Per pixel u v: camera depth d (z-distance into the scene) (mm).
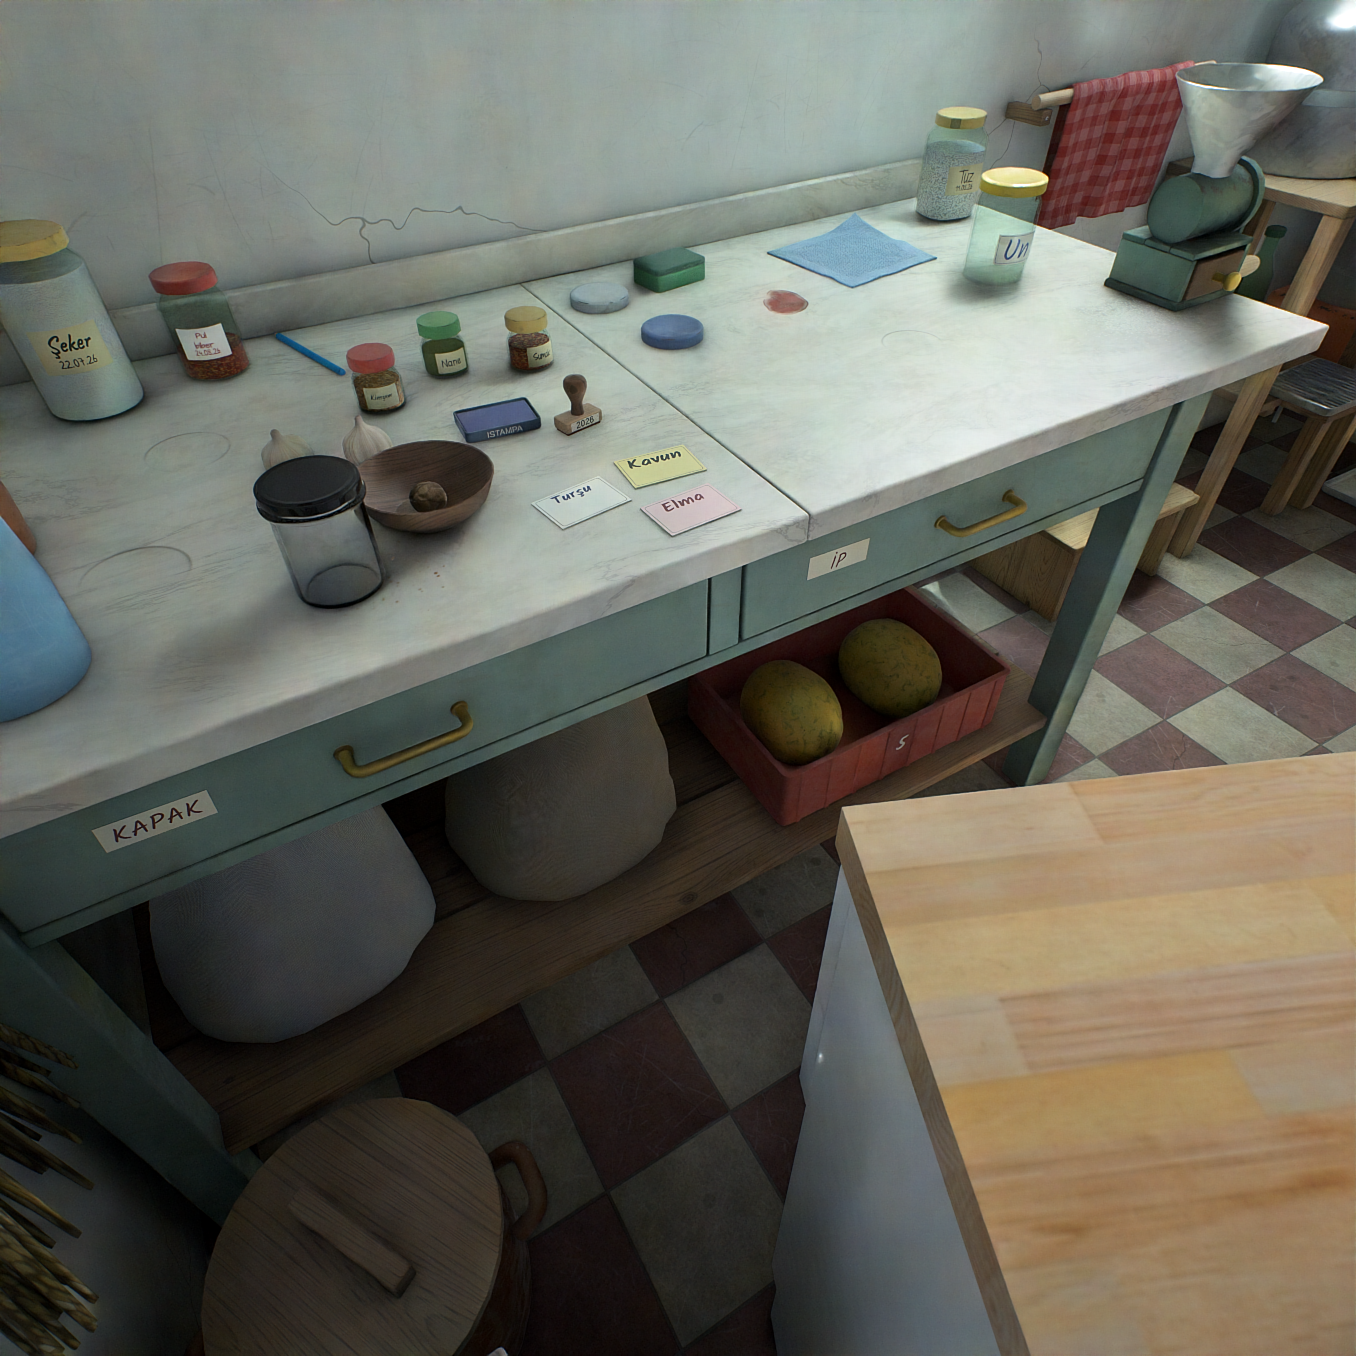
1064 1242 370
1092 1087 414
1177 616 2098
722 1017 1402
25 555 681
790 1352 985
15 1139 634
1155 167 1819
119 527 895
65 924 773
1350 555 2259
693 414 1058
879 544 1036
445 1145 947
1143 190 1841
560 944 1280
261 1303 852
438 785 1497
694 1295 1142
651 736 1279
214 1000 1083
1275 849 508
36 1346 598
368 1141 952
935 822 523
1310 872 497
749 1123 1289
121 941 1348
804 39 1392
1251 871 498
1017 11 1555
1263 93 1081
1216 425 2747
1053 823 522
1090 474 1179
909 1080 456
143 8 1001
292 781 802
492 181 1280
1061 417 1040
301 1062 1165
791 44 1386
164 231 1124
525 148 1277
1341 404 1957
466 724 829
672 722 1597
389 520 840
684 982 1445
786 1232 924
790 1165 1249
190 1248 1140
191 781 748
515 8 1174
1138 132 1744
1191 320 1229
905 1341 517
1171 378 1106
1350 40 1690
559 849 1235
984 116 1456
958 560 1145
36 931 763
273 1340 832
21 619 670
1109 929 472
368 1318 842
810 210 1549
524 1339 1113
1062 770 1761
